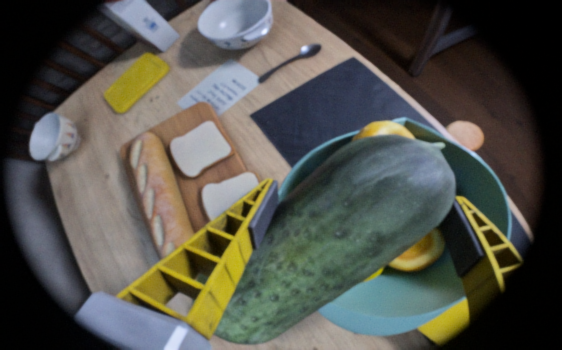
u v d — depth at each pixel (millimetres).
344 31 1207
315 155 233
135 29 408
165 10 1578
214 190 361
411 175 69
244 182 351
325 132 364
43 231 964
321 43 396
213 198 359
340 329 305
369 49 1151
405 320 171
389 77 1098
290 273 81
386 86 352
